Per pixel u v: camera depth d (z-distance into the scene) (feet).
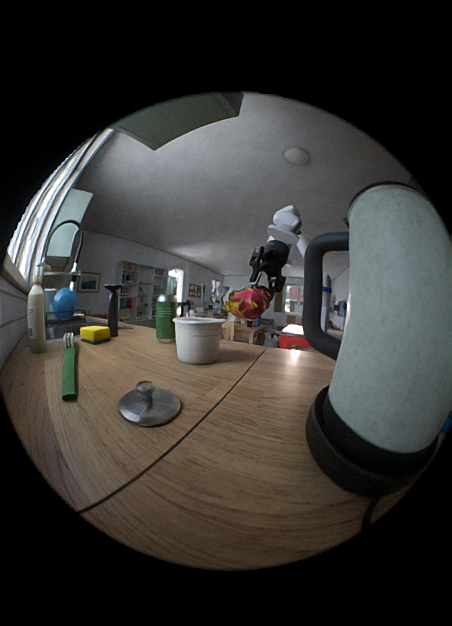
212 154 2.775
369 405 0.182
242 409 0.491
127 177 2.943
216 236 10.963
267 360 1.037
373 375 0.191
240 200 6.024
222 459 0.274
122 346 1.037
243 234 10.353
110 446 0.217
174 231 9.673
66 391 0.292
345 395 0.259
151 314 12.887
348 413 0.231
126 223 7.012
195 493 0.169
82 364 0.579
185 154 2.602
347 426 0.218
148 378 0.630
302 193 4.540
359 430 0.185
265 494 0.172
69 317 1.879
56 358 0.514
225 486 0.196
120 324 2.148
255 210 6.881
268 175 3.847
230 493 0.178
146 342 1.244
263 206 6.365
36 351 0.418
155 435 0.314
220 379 0.717
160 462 0.231
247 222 8.424
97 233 6.705
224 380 0.710
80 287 6.764
